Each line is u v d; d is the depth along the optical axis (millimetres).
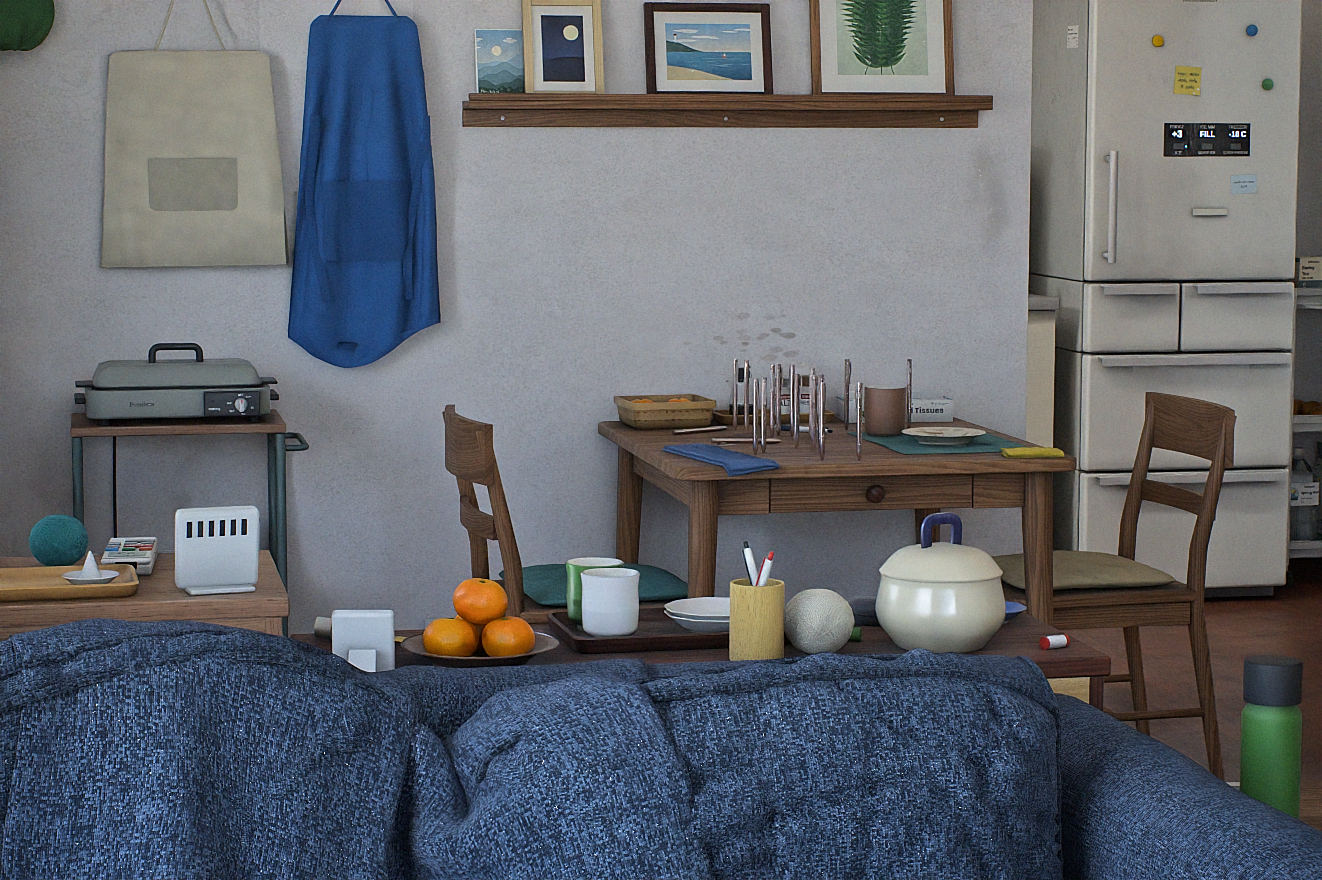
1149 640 7022
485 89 5442
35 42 5226
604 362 5587
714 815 2486
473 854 2476
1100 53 7325
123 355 5391
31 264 5335
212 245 5351
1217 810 2533
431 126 5462
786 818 2519
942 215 5697
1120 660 6755
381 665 3011
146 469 5425
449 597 5577
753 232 5619
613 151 5542
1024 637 3249
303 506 5496
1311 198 8232
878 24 5581
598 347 5581
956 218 5703
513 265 5527
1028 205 5732
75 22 5300
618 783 2476
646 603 5056
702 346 5625
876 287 5685
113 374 5123
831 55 5560
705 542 4873
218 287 5413
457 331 5519
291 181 5418
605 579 3149
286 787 2433
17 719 2364
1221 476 5196
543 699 2566
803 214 5636
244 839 2407
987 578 3123
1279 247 7491
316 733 2468
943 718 2591
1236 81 7412
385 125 5378
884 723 2574
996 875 2568
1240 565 7574
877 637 3248
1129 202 7389
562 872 2472
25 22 5227
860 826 2523
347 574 5530
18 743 2361
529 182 5514
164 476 5433
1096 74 7330
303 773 2445
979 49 5672
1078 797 2720
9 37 5216
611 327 5582
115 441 5373
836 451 5059
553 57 5460
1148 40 7348
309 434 5482
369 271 5422
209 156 5331
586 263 5556
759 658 3070
